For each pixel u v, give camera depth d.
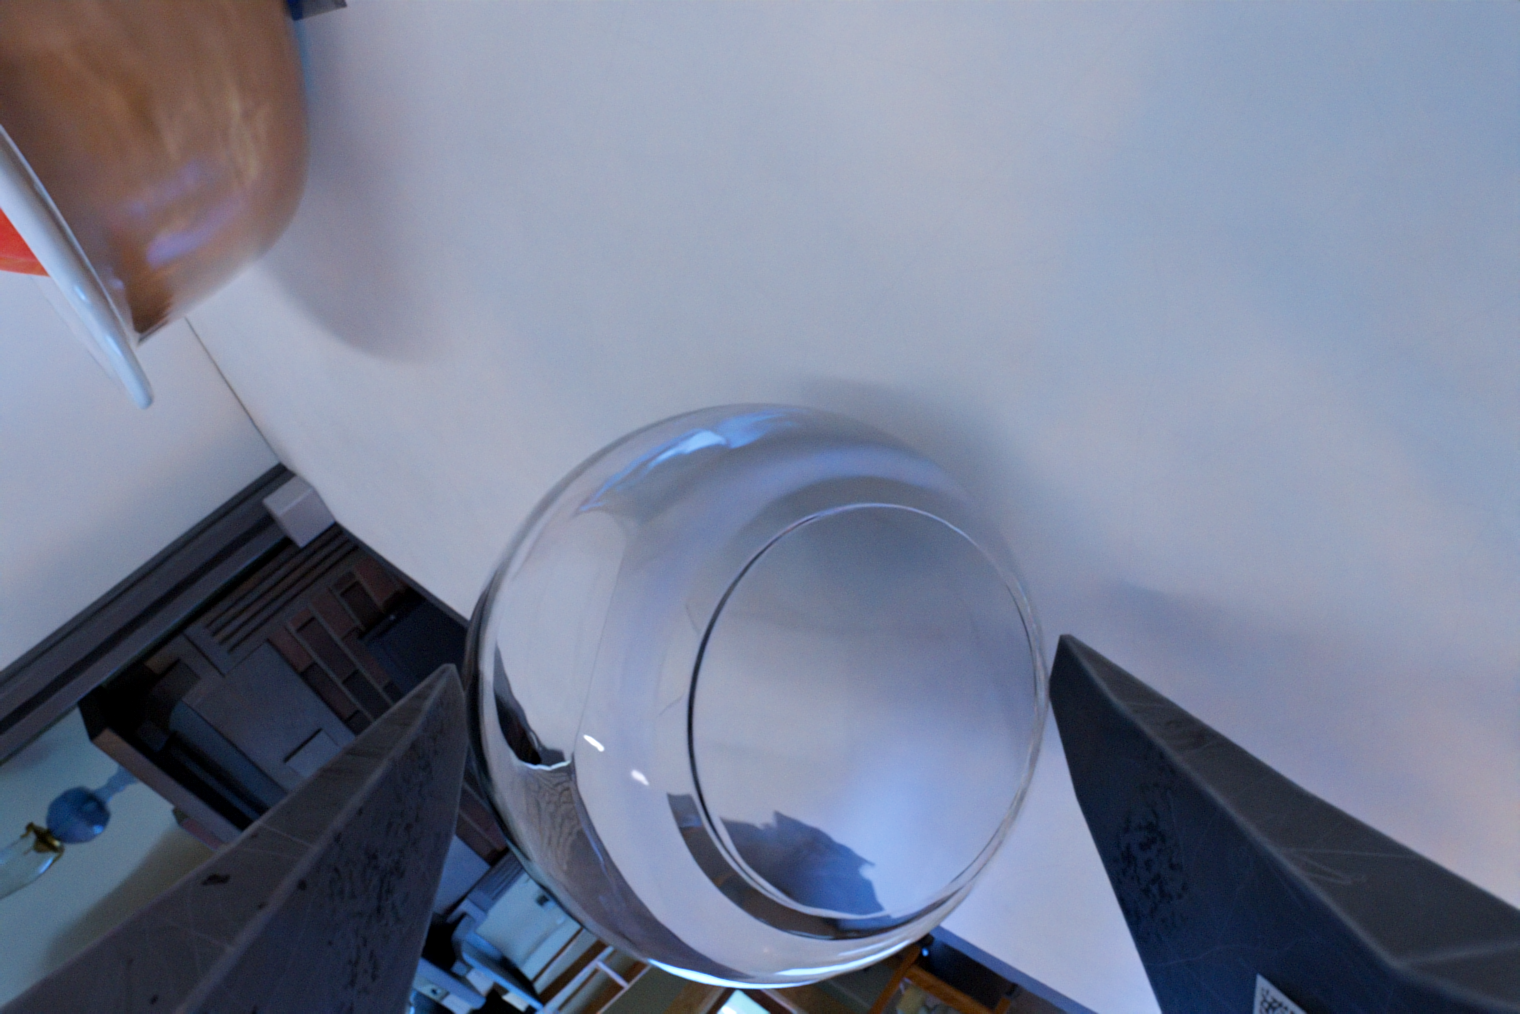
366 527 0.519
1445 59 0.054
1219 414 0.089
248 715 1.653
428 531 0.394
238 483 0.597
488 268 0.181
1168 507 0.103
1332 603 0.094
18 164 0.110
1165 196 0.078
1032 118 0.082
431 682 0.095
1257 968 0.063
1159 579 0.112
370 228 0.210
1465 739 0.091
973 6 0.077
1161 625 0.117
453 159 0.161
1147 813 0.080
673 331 0.150
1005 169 0.088
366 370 0.294
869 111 0.094
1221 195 0.074
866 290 0.114
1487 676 0.084
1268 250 0.074
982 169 0.090
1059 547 0.121
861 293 0.115
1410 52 0.055
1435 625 0.085
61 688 0.490
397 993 0.078
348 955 0.070
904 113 0.091
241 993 0.055
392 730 0.085
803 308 0.124
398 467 0.354
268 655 1.663
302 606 1.701
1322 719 0.106
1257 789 0.069
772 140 0.107
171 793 1.359
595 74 0.119
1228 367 0.085
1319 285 0.072
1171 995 0.076
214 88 0.139
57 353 0.469
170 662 1.473
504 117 0.140
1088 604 0.125
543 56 0.123
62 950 1.438
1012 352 0.104
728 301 0.135
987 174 0.090
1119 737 0.085
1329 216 0.068
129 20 0.119
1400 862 0.058
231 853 0.065
